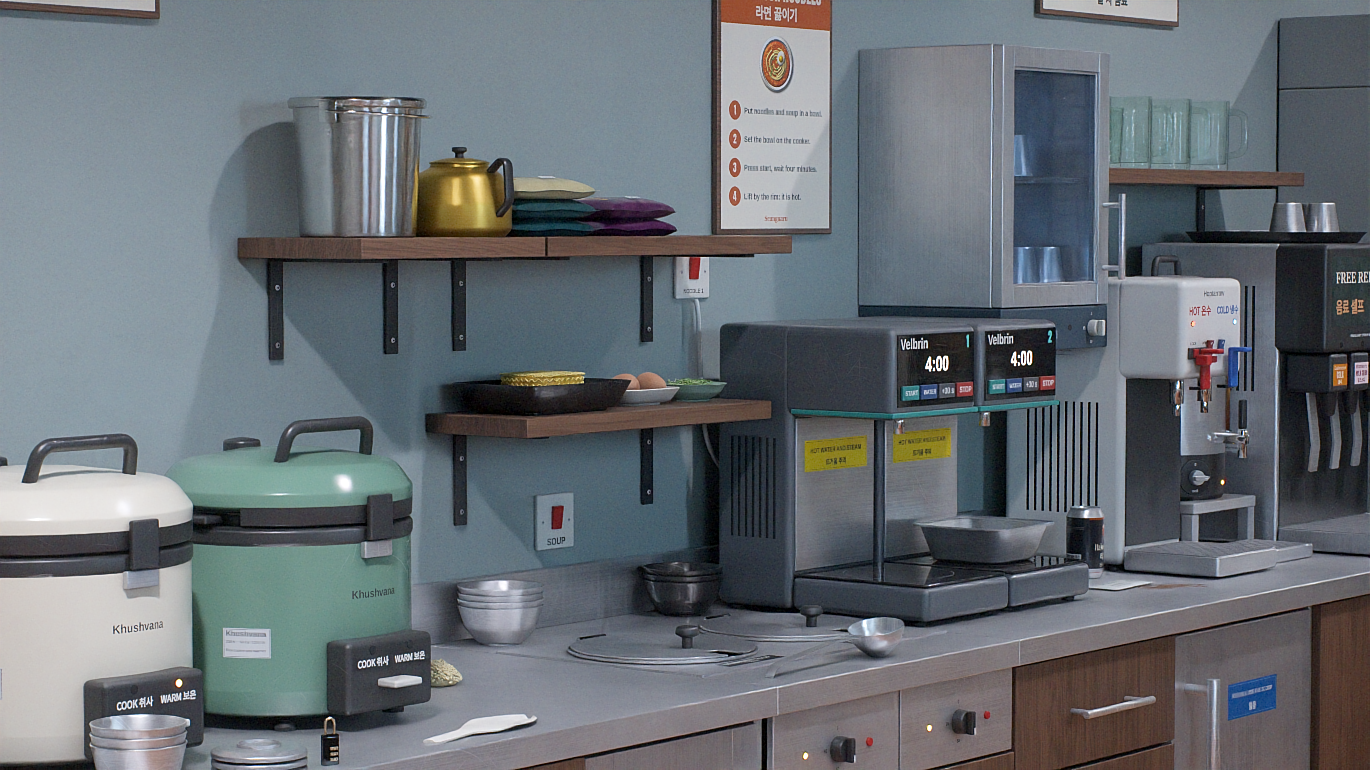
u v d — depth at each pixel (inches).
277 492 149.13
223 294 168.21
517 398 178.03
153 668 139.70
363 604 151.16
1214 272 234.94
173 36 164.76
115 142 161.91
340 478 150.50
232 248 168.61
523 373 182.30
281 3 170.79
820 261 210.64
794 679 167.40
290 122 171.65
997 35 226.65
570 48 189.77
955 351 193.87
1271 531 232.90
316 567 149.72
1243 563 216.20
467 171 171.88
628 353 195.12
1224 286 218.79
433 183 171.73
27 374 157.93
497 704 158.71
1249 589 208.23
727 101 201.13
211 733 149.70
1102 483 218.96
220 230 167.88
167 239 164.95
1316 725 214.65
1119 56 240.11
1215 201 252.63
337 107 165.24
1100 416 218.82
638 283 195.65
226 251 168.27
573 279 190.75
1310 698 214.98
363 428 154.81
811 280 209.92
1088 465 219.59
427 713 155.80
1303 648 213.31
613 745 154.43
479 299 184.18
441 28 180.80
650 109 195.96
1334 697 216.08
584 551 192.49
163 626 140.25
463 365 183.30
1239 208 255.79
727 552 197.26
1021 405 200.05
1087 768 190.63
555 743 150.99
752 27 202.91
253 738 148.27
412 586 179.53
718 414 189.55
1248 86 256.24
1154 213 245.10
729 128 201.40
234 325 168.92
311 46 172.69
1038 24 230.91
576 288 191.00
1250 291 233.12
